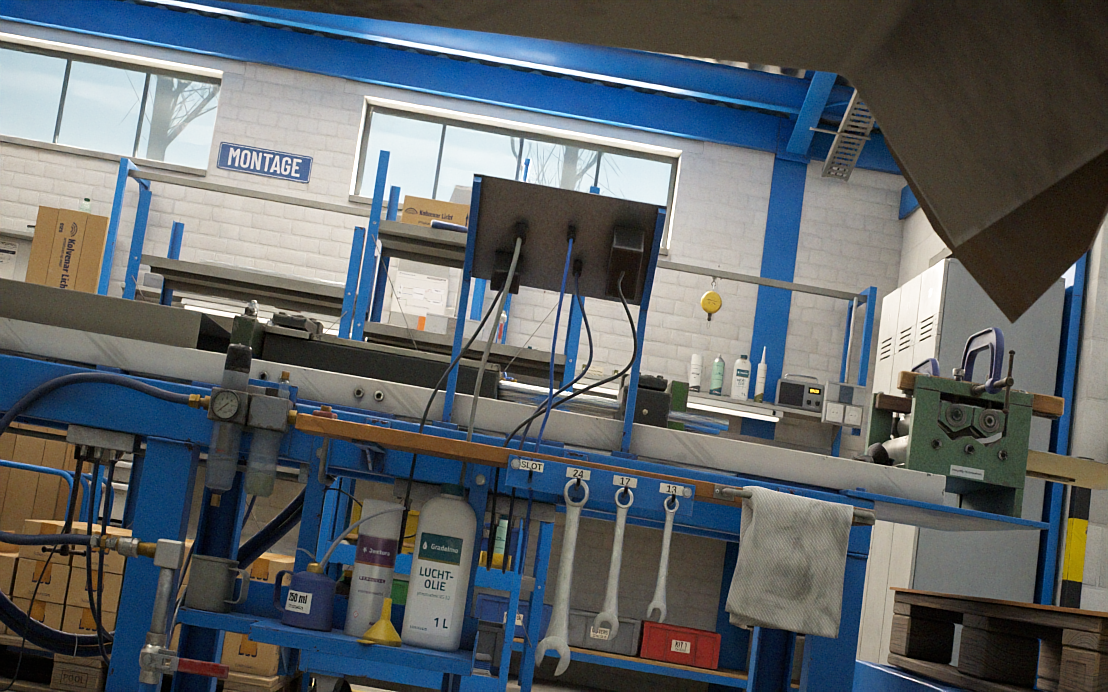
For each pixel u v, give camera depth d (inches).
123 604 99.03
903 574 220.14
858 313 341.37
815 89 318.28
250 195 318.81
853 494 101.40
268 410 97.37
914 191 24.81
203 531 121.57
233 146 339.63
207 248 337.26
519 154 348.58
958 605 112.95
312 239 338.46
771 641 123.22
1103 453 216.54
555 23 22.66
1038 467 119.48
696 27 22.18
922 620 126.56
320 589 95.03
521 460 92.85
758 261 341.75
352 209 319.34
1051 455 110.16
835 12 21.00
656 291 340.17
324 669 199.84
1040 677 131.48
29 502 231.26
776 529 90.87
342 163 340.42
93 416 100.14
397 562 201.66
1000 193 20.75
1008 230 22.60
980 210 21.69
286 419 97.60
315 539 99.71
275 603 97.13
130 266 229.22
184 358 103.04
